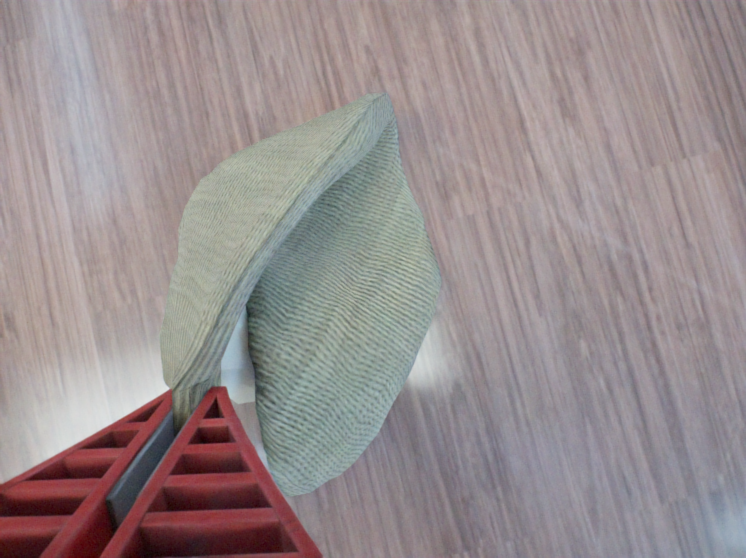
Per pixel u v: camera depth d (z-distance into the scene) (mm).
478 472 200
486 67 210
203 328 138
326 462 176
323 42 215
